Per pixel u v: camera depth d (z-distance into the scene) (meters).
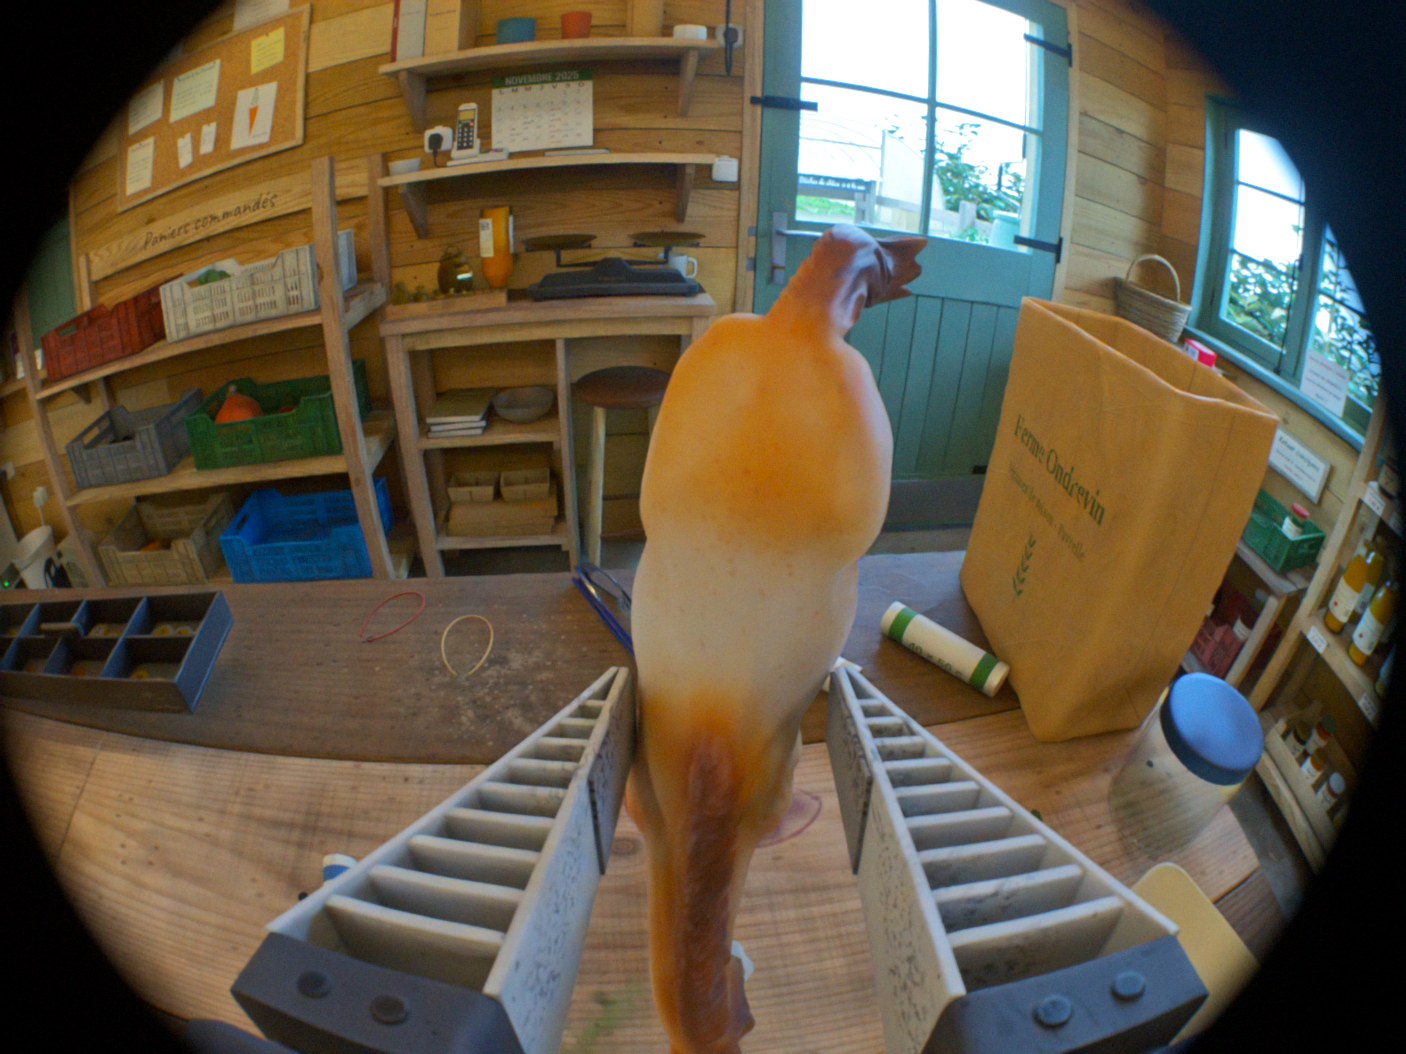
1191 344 1.554
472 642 0.456
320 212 1.117
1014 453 0.425
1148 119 1.468
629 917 0.287
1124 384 0.286
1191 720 0.273
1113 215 1.702
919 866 0.074
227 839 0.285
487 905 0.071
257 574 1.658
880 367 1.991
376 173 1.404
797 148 1.563
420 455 1.676
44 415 1.178
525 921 0.066
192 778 0.316
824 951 0.269
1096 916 0.058
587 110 1.441
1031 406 0.395
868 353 1.953
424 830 0.084
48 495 1.704
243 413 1.498
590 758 0.108
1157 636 0.329
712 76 1.426
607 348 1.846
